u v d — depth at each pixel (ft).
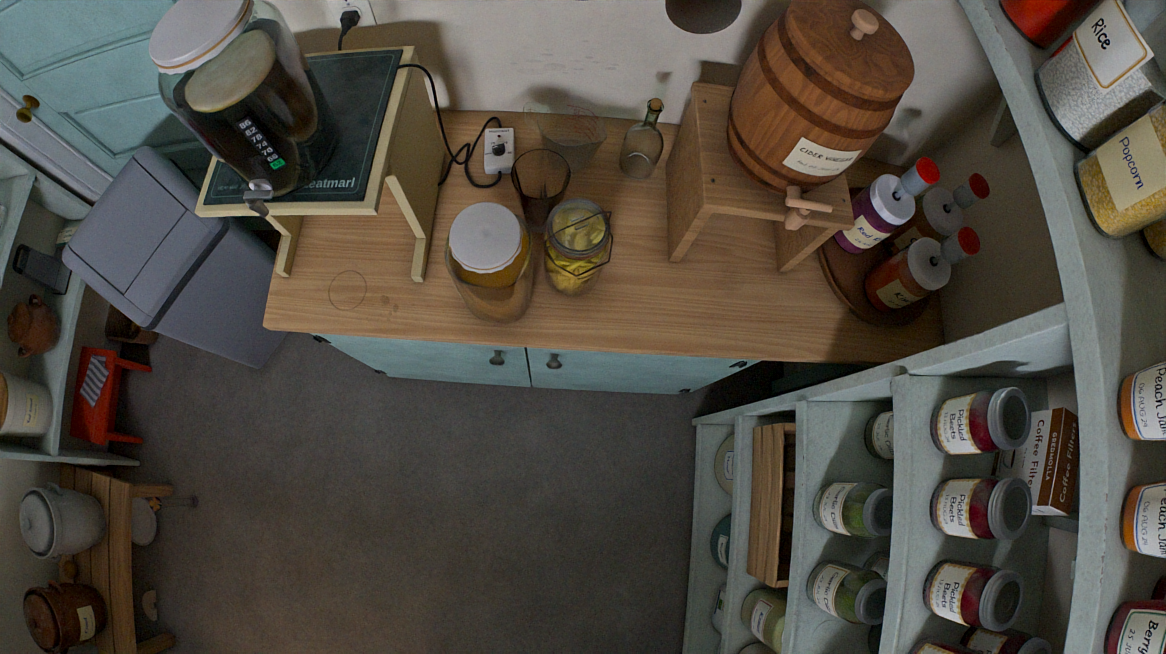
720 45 2.393
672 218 2.827
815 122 1.598
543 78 2.797
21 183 2.941
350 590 4.721
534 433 5.216
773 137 1.794
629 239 2.924
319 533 4.854
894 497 1.832
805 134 1.676
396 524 4.928
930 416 1.869
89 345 4.636
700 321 2.822
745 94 1.820
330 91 2.020
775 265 2.924
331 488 4.981
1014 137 2.124
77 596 3.274
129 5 2.043
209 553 4.693
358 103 2.004
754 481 3.705
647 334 2.794
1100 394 0.873
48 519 3.064
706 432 4.949
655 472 5.159
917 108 2.542
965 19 1.767
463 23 2.355
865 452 2.798
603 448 5.203
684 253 2.768
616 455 5.190
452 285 2.822
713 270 2.899
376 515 4.940
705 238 2.945
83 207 3.789
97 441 4.183
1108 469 0.811
